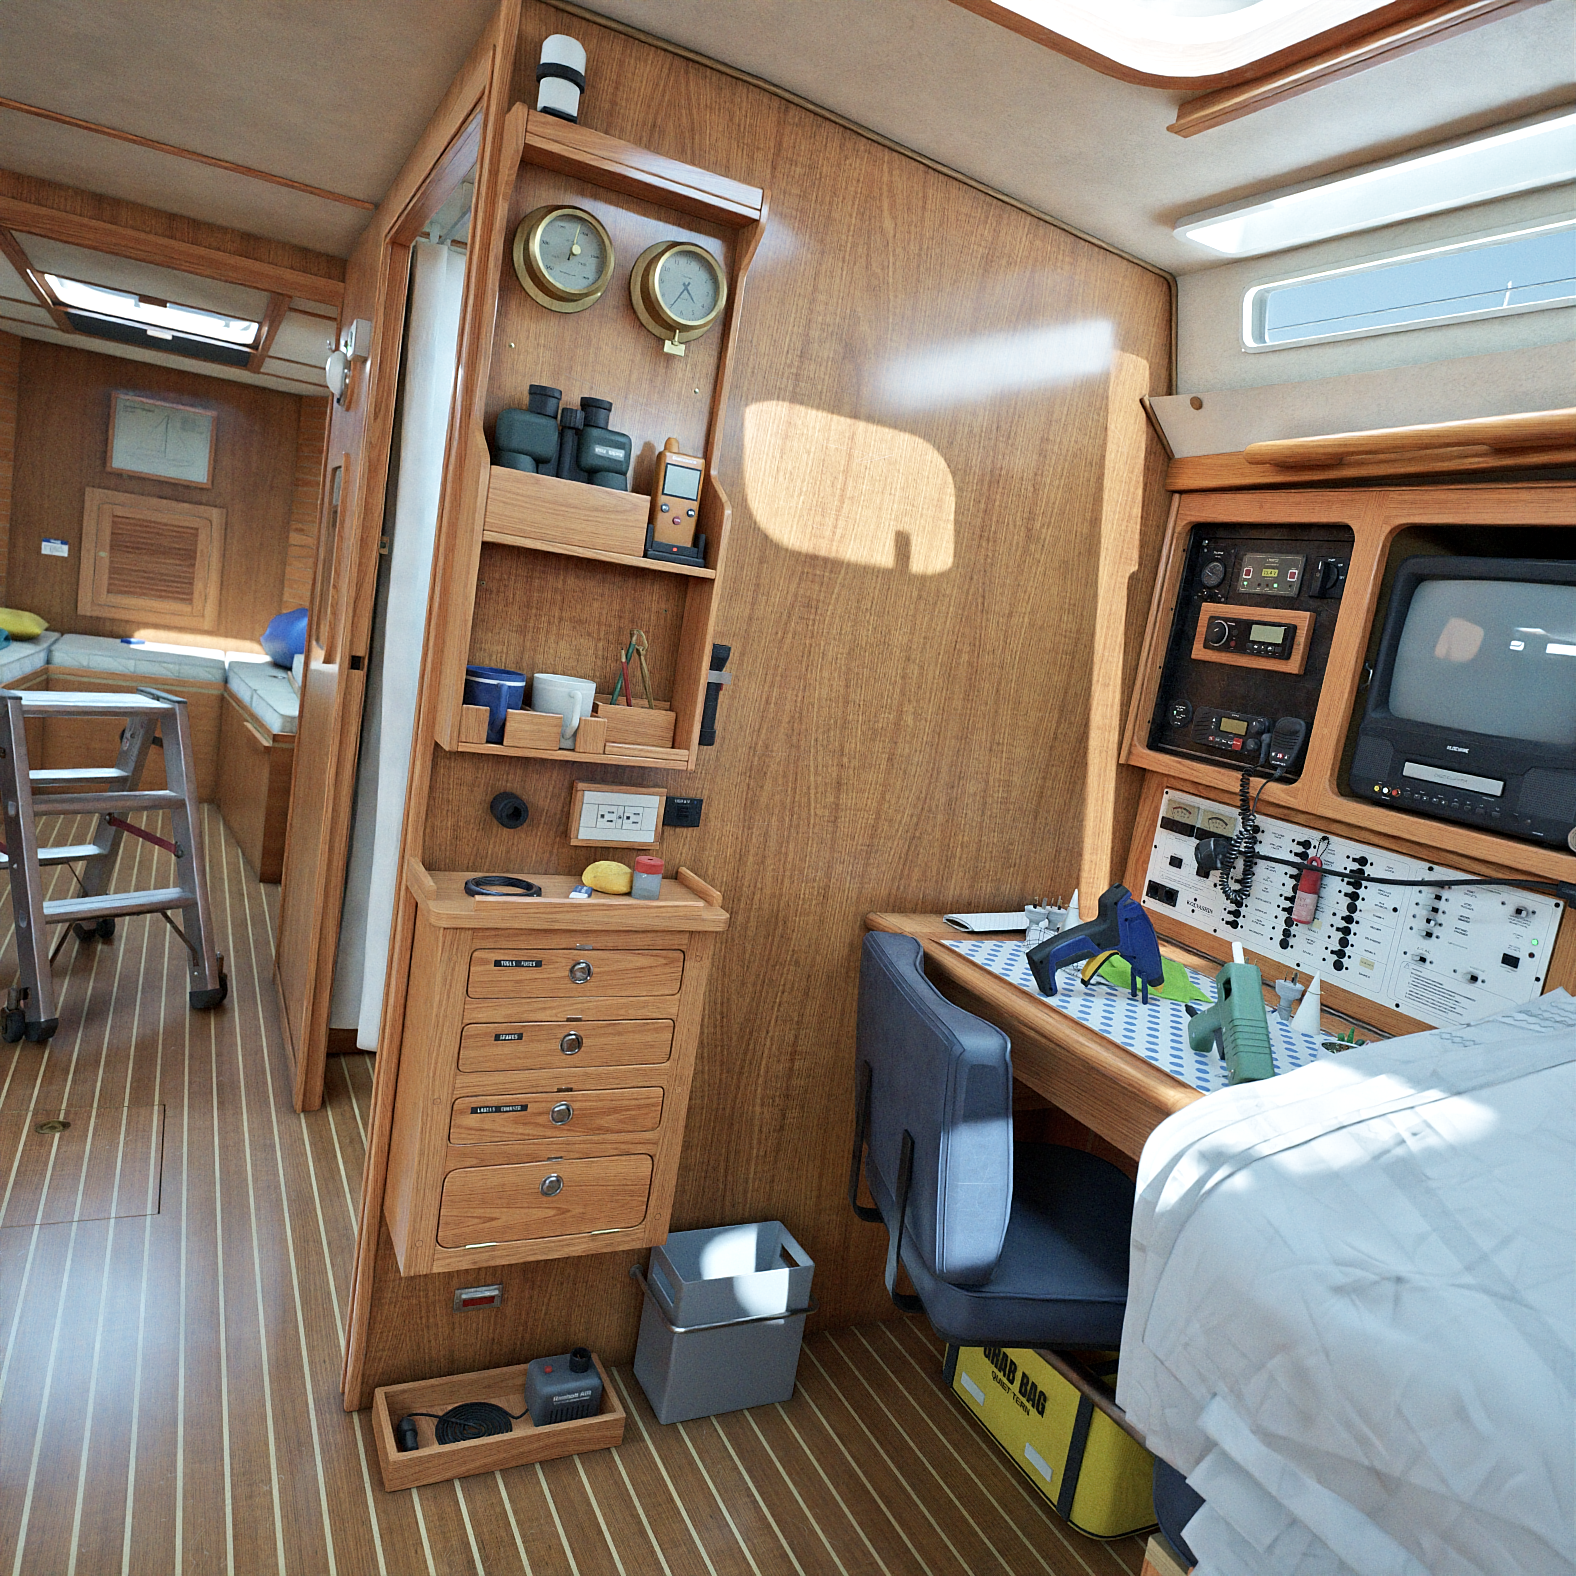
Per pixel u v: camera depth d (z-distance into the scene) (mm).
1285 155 1470
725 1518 1615
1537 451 1462
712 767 1752
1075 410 1916
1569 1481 788
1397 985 1678
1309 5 1201
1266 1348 997
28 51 1892
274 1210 2172
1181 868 2052
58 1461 1529
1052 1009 1576
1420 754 1638
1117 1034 1504
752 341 1646
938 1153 1382
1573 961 1473
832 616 1792
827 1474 1729
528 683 1592
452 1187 1514
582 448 1498
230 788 4805
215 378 5490
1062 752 2051
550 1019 1527
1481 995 1570
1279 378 1804
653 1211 1658
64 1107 2414
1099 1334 1462
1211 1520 1058
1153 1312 1123
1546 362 1429
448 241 2361
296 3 1567
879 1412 1884
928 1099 1411
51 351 5186
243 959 3392
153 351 4937
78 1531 1430
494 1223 1551
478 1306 1755
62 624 5415
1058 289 1855
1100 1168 1810
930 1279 1472
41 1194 2104
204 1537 1451
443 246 2363
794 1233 2002
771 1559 1558
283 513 5736
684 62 1527
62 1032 2748
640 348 1568
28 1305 1812
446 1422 1693
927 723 1911
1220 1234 1058
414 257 2398
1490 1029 1226
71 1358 1715
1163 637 2083
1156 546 2052
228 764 4883
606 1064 1577
